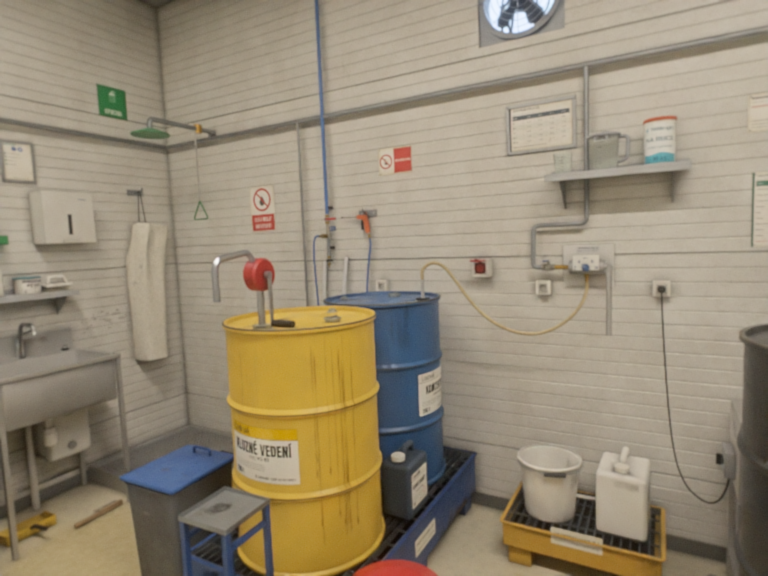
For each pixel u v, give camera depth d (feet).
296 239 10.337
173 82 11.699
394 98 8.930
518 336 8.234
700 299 6.922
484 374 8.590
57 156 9.845
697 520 7.208
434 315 7.705
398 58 8.818
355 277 9.707
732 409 6.460
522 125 7.866
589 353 7.711
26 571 7.509
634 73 7.054
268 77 10.293
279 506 5.580
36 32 9.500
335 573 5.677
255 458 5.636
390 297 8.451
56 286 9.518
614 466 6.717
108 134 10.746
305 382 5.451
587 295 7.652
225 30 10.749
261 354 5.460
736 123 6.537
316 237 9.405
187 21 11.289
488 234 8.319
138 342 11.150
